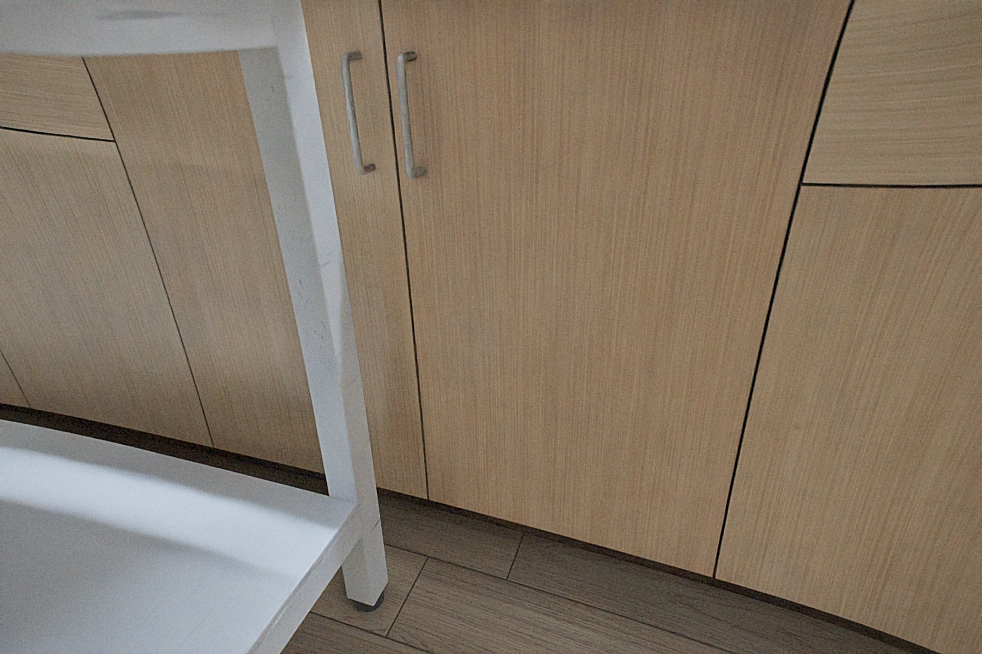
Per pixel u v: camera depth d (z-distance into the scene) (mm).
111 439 1386
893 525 739
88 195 965
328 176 673
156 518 843
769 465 759
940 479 695
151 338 1076
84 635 701
